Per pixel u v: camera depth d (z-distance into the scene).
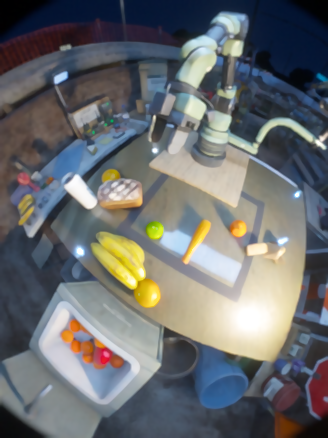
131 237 0.411
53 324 0.247
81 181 0.351
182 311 0.318
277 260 0.364
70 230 0.414
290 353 0.306
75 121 0.818
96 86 1.052
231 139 0.434
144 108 1.148
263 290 0.334
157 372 0.474
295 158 1.260
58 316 0.266
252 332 0.273
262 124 2.996
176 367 0.542
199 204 0.471
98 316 0.312
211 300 0.331
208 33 0.070
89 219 0.435
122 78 1.242
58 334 0.275
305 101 3.575
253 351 0.240
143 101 1.065
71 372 0.182
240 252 0.394
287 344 0.363
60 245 1.234
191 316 0.311
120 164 0.561
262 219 0.450
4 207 0.761
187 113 0.152
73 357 0.249
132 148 0.617
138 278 0.305
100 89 1.119
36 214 0.603
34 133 0.779
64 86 0.720
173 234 0.420
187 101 0.137
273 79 3.759
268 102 2.922
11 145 0.604
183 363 0.568
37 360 0.154
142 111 1.198
